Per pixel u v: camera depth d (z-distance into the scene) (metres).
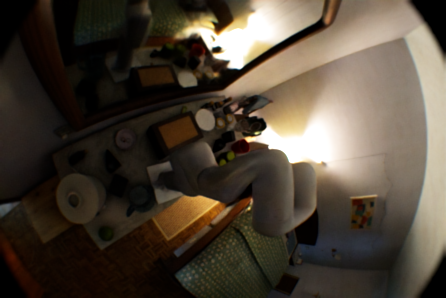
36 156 0.247
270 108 1.780
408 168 0.673
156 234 1.303
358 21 0.262
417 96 0.395
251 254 1.372
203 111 0.818
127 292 0.863
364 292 0.870
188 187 0.435
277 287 2.120
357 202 1.305
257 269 1.400
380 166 0.980
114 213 0.488
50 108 0.180
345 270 1.609
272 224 0.219
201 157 0.339
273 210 0.222
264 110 1.855
